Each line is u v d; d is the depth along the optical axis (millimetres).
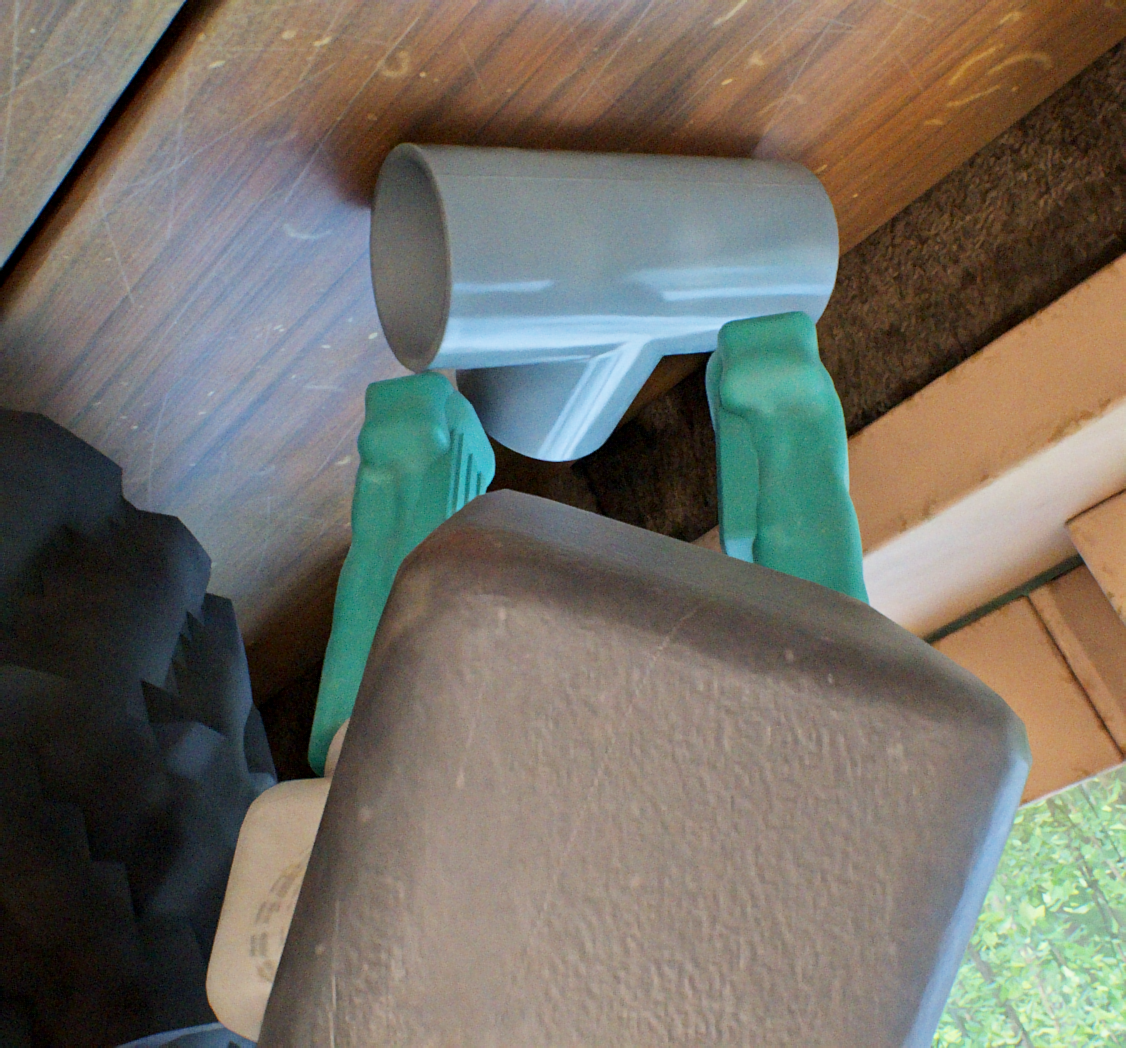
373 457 169
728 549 147
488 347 170
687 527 280
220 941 110
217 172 166
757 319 160
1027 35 209
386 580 155
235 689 193
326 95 161
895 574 249
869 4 186
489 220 160
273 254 186
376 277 187
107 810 135
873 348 253
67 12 136
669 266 177
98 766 135
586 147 191
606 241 170
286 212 179
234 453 236
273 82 156
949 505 218
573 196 168
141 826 139
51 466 152
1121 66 224
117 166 159
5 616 135
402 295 189
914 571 254
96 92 147
